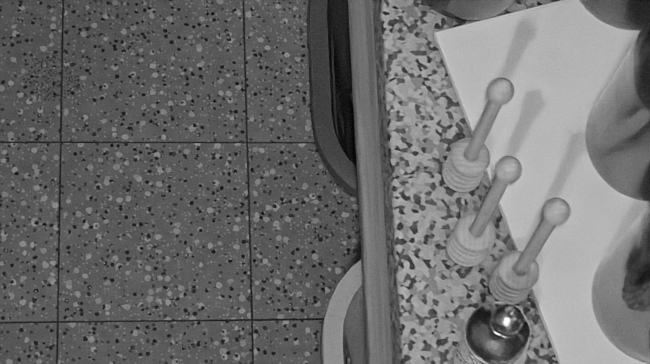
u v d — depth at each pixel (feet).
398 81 2.837
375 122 4.326
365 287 4.167
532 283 2.638
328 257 5.772
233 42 6.036
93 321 5.603
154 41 6.003
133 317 5.619
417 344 2.668
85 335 5.578
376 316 4.133
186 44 6.012
